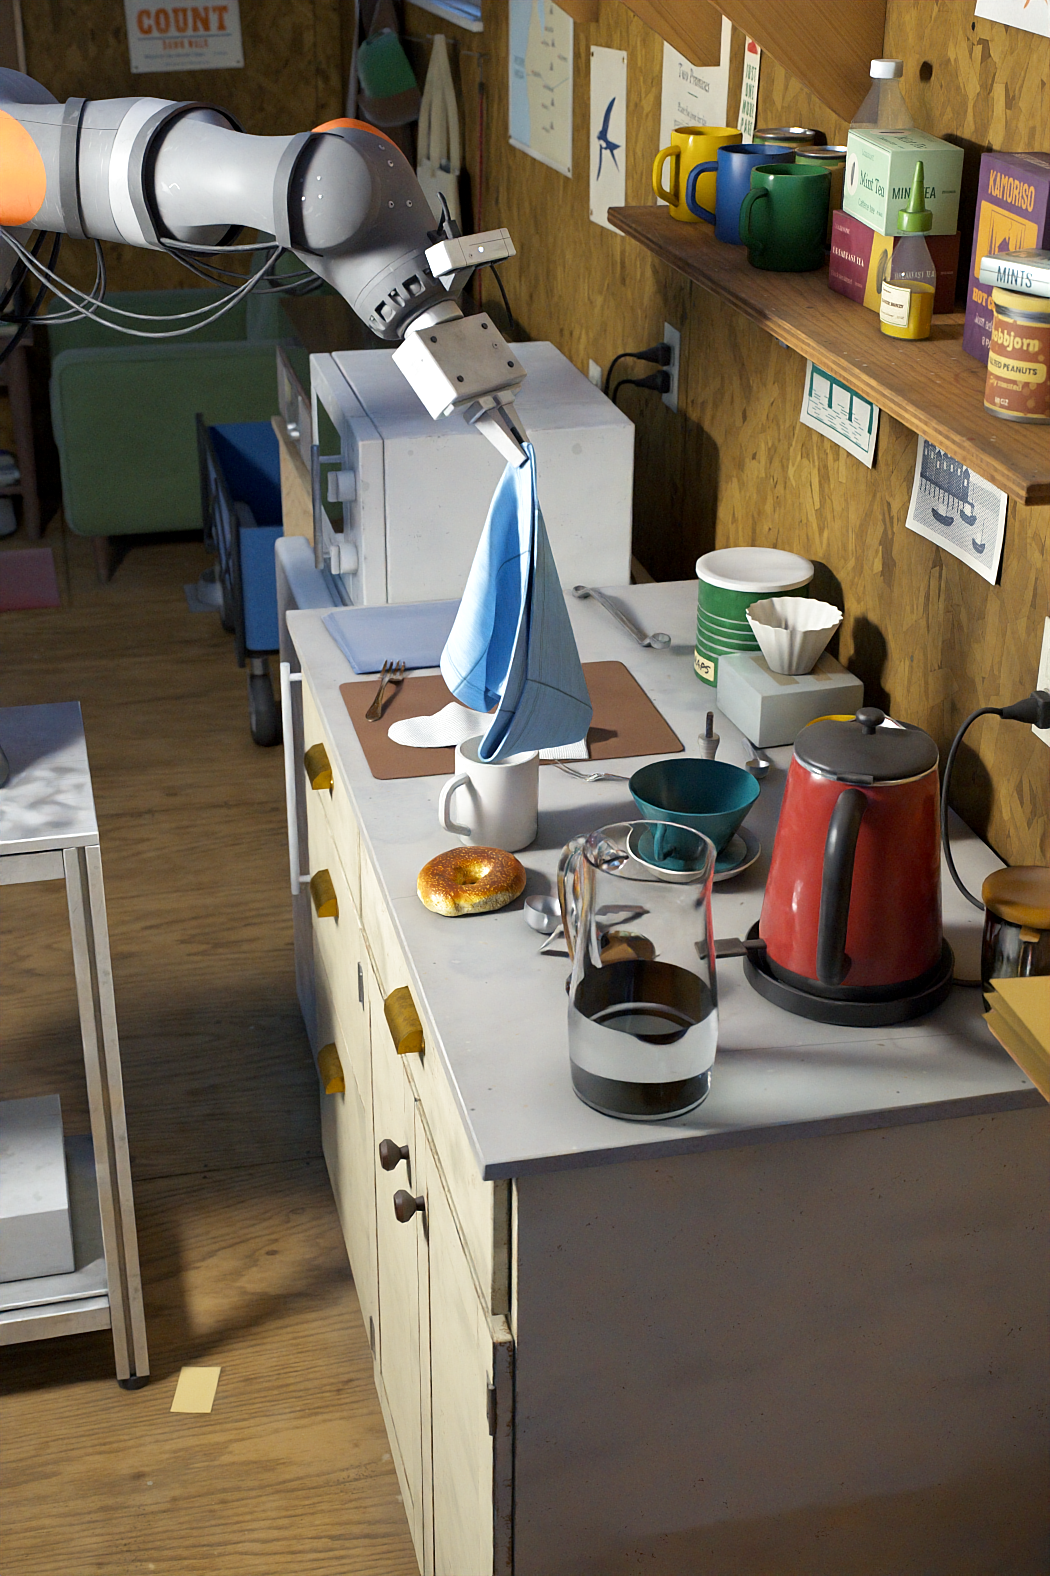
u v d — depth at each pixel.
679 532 2.929
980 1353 1.741
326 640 2.479
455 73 4.156
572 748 2.182
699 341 2.757
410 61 4.627
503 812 1.951
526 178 3.641
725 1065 1.642
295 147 1.773
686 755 2.181
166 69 5.527
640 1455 1.702
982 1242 1.687
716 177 2.290
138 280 5.747
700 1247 1.621
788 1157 1.602
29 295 5.698
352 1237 2.612
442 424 2.581
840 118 2.117
